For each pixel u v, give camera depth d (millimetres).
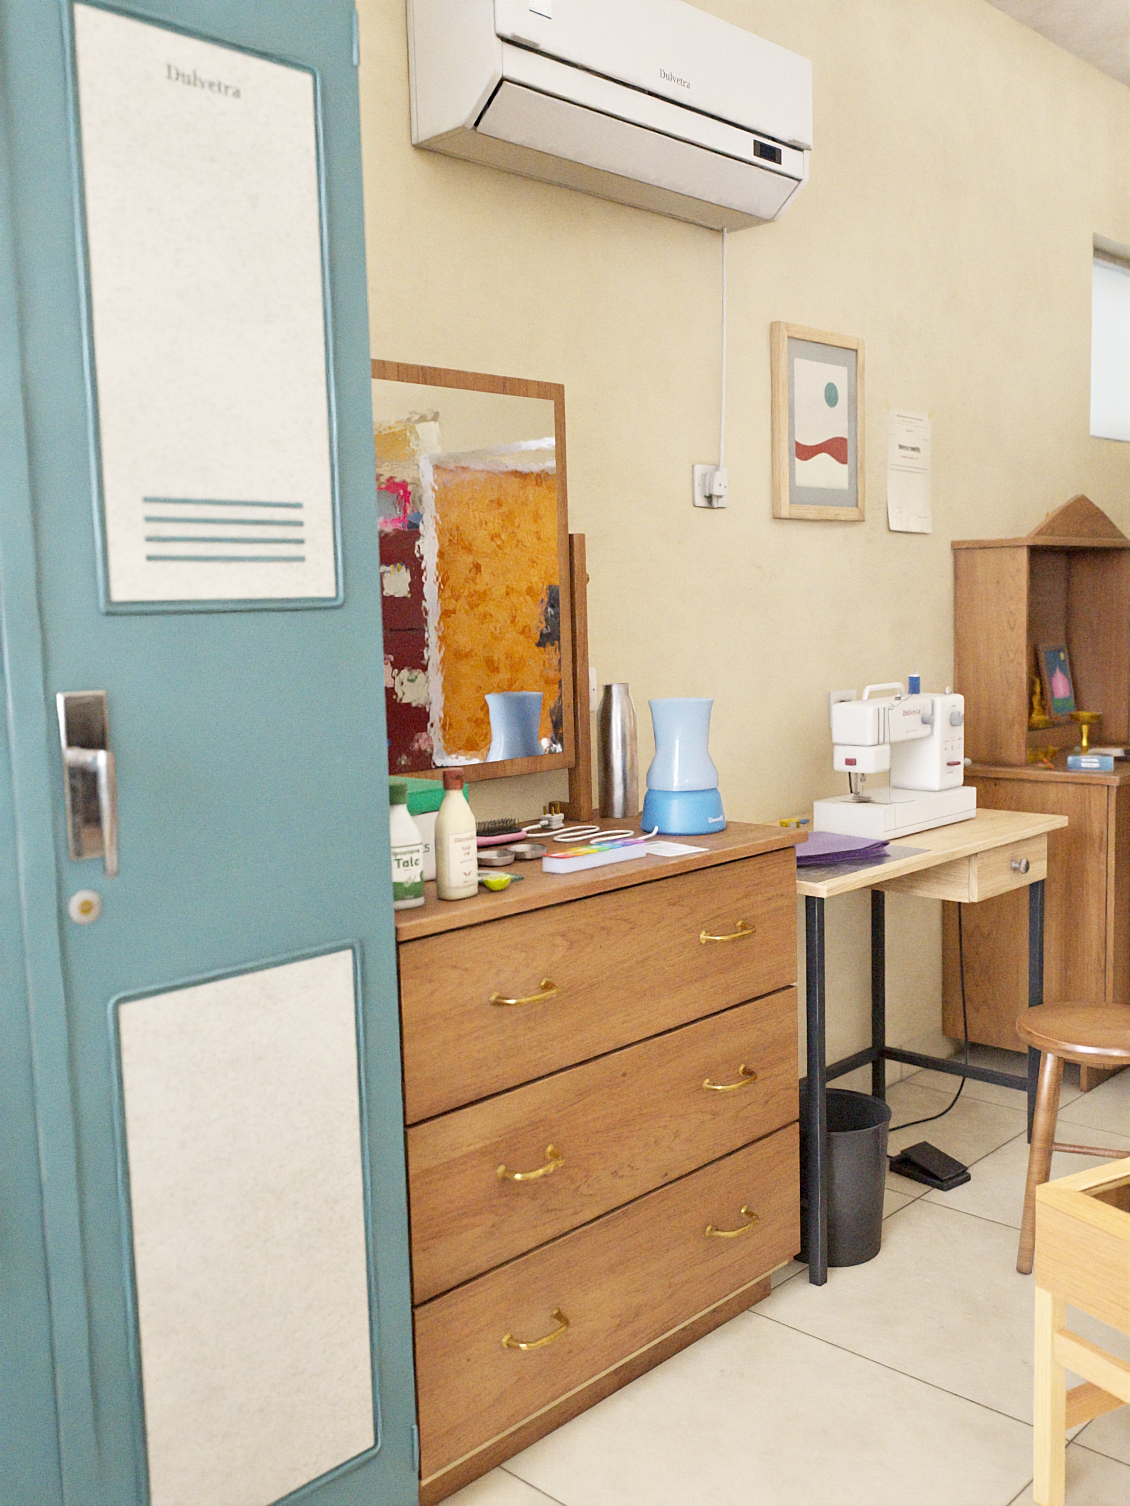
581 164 2419
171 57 1440
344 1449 1705
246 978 1567
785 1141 2423
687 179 2570
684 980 2196
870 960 3469
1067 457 4102
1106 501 4312
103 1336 1466
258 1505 1618
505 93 2192
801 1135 2581
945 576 3630
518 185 2476
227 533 1518
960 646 3661
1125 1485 1950
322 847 1634
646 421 2756
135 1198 1482
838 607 3280
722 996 2269
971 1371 2246
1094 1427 2087
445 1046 1840
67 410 1382
